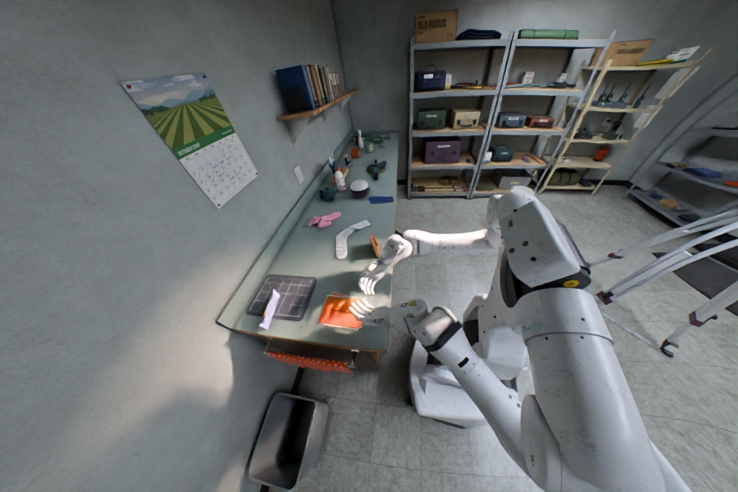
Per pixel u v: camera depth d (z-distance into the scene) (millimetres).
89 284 346
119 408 376
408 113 2378
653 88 1714
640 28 1440
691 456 763
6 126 261
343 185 1433
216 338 667
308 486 859
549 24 1548
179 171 543
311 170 1449
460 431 981
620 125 2038
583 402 145
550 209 2347
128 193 418
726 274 1364
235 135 746
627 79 1709
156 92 456
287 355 763
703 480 724
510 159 2264
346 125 2341
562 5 1434
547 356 190
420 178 3056
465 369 374
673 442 792
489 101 2156
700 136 1743
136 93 412
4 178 259
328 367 808
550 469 142
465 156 2535
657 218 1990
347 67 2089
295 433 1042
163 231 504
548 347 194
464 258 1925
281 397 968
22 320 272
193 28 529
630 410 131
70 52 311
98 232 363
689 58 1527
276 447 884
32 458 284
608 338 172
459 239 690
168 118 495
